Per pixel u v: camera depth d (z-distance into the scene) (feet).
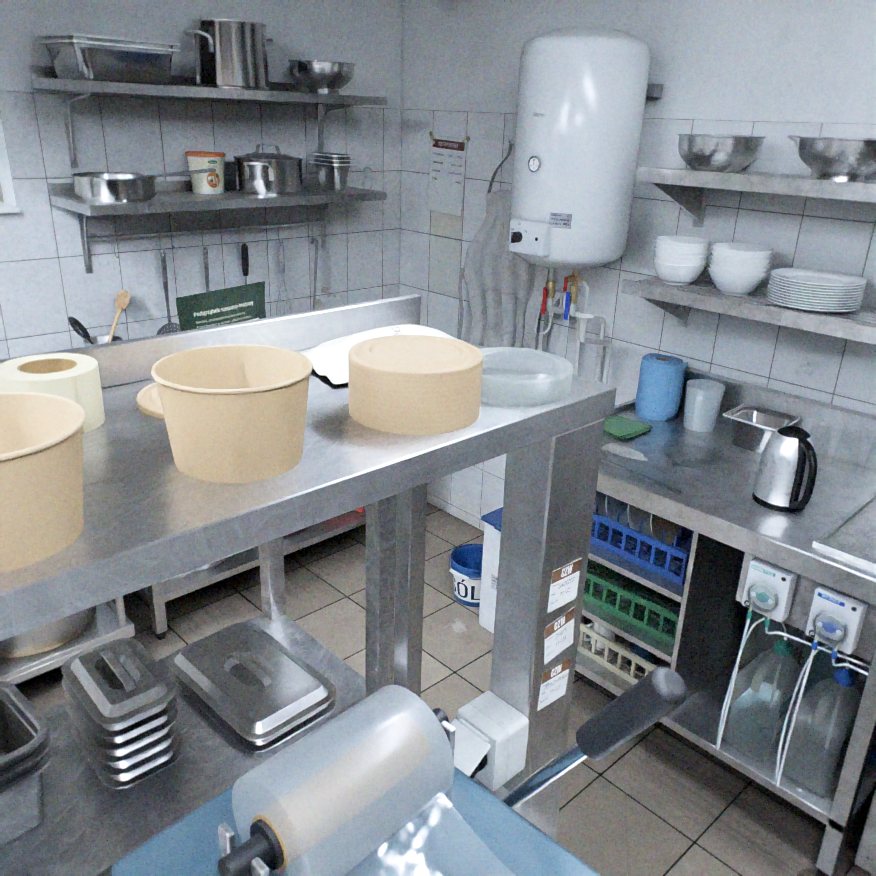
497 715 2.942
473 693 8.875
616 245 8.493
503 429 2.323
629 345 9.593
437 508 12.943
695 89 8.312
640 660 7.953
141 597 10.370
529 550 2.726
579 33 7.737
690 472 7.584
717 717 7.715
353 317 3.070
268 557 4.530
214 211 9.950
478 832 2.042
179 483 1.890
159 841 1.991
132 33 8.742
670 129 8.595
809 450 6.557
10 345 8.807
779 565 6.319
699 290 7.964
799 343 8.136
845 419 7.852
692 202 8.378
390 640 3.953
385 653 3.956
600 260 8.486
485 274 10.754
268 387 1.815
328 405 2.416
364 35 10.690
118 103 8.835
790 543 6.257
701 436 8.454
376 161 11.399
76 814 3.402
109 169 8.969
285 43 9.963
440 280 11.682
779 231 8.019
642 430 8.477
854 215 7.500
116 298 9.361
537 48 7.894
